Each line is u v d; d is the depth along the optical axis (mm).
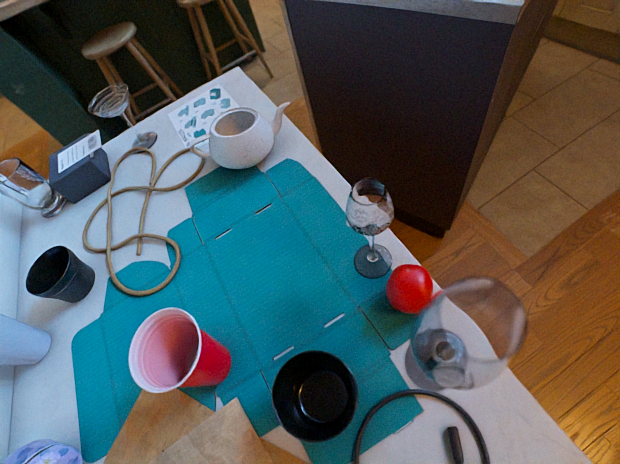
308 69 947
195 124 742
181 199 624
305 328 441
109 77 1635
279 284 484
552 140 1392
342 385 388
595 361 939
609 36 1529
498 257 1179
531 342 1007
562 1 1565
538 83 1594
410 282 378
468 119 751
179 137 731
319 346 425
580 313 1015
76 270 520
